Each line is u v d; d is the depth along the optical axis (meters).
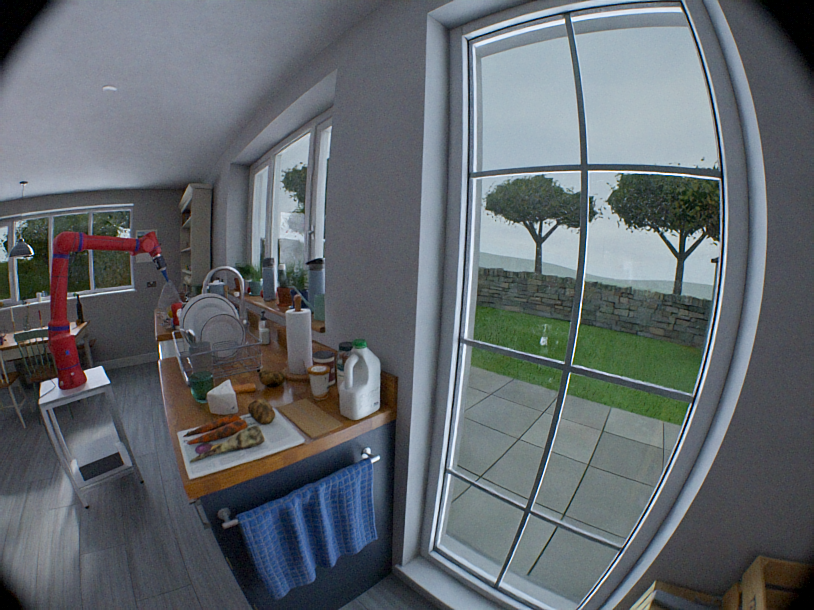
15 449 0.960
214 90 1.146
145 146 1.605
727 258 0.357
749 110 0.214
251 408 0.722
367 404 0.825
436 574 0.991
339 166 0.954
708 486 0.328
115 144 1.387
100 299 2.600
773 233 0.232
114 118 1.054
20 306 1.716
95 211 2.430
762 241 0.259
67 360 0.986
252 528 0.528
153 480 1.365
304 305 1.417
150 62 0.729
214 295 1.127
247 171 2.107
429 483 0.996
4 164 0.754
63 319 1.060
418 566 1.033
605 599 0.537
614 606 0.437
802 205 0.177
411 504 0.964
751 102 0.196
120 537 0.878
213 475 0.515
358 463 0.764
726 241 0.355
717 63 0.248
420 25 0.624
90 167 1.598
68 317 2.283
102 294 2.601
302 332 1.031
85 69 0.541
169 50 0.706
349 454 0.789
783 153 0.180
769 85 0.151
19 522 0.528
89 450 1.127
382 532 0.975
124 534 0.908
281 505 0.586
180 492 1.347
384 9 0.700
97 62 0.548
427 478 1.002
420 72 0.661
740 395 0.298
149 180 2.475
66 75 0.495
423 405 0.894
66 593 0.412
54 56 0.346
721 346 0.382
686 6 0.230
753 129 0.221
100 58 0.536
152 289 3.123
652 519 0.477
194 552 0.987
